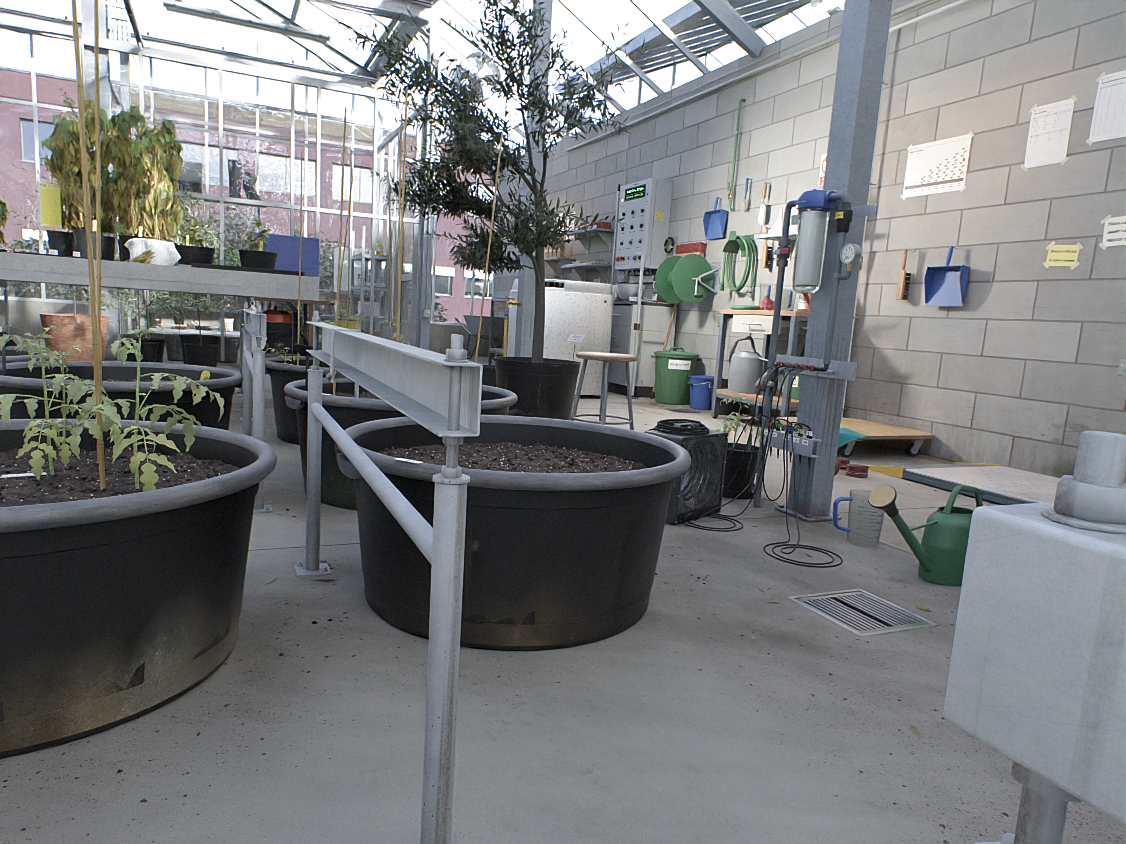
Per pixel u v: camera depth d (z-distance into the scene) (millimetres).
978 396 4159
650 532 1622
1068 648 204
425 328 8091
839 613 1852
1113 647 194
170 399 2510
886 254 4727
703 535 2451
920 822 1068
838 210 2469
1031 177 3890
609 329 6379
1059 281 3765
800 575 2111
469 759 1146
